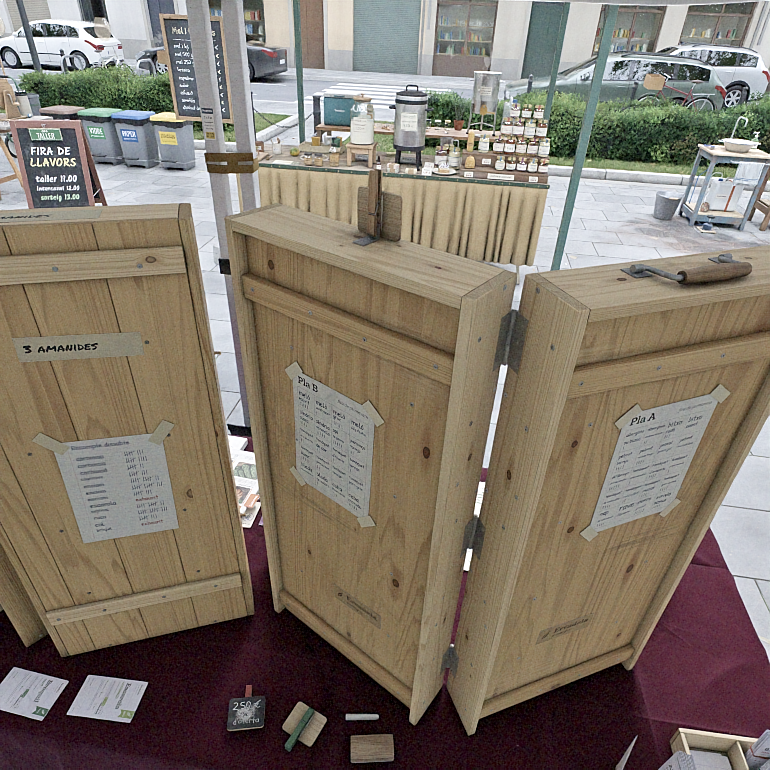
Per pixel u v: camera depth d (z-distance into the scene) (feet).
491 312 1.788
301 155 14.591
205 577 3.366
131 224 2.149
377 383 2.172
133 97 29.000
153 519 2.993
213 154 5.337
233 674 3.361
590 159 27.069
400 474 2.330
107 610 3.249
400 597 2.758
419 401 2.068
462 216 13.618
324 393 2.415
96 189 17.303
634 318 1.808
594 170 25.073
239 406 9.679
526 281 1.842
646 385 2.027
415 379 2.031
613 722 3.213
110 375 2.470
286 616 3.699
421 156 15.071
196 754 2.992
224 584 3.410
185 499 2.984
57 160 15.900
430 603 2.504
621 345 1.858
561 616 2.838
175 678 3.328
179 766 2.986
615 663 3.379
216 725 3.117
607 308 1.654
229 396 9.917
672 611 3.843
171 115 22.837
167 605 3.409
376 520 2.594
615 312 1.676
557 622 2.860
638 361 1.875
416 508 2.362
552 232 18.514
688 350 1.951
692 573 4.120
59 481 2.700
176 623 3.526
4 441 2.502
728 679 3.453
